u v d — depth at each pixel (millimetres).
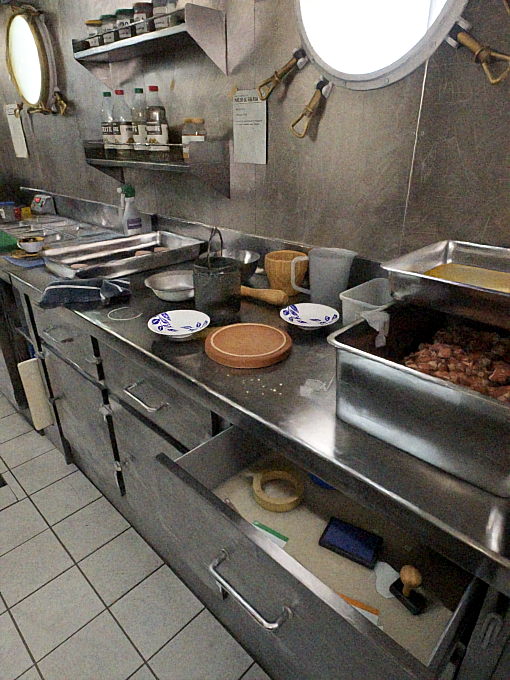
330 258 1285
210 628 1287
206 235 1660
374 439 687
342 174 1194
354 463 637
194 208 1695
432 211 1054
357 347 748
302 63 1160
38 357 1626
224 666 1196
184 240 1737
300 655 609
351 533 775
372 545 753
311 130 1219
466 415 561
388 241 1160
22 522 1642
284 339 969
